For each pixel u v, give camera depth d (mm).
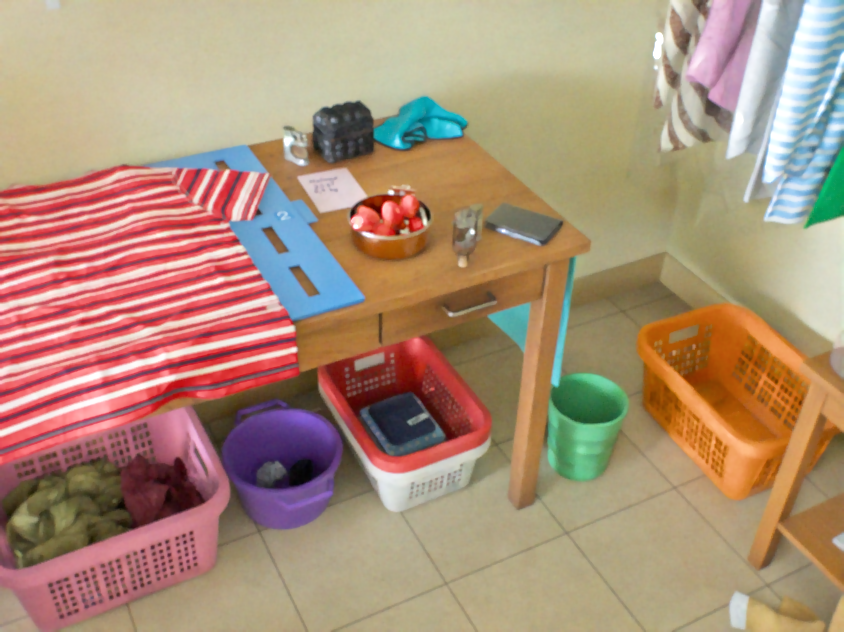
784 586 1999
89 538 1867
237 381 1459
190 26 1779
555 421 2138
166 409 1520
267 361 1480
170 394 1404
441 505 2151
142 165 1866
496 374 2509
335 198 1799
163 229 1659
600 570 2020
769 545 1977
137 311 1493
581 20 2193
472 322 2582
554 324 1835
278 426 2182
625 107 2410
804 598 1977
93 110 1783
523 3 2093
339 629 1892
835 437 2354
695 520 2134
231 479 2007
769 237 2423
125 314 1483
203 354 1420
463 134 2007
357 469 2231
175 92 1837
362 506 2143
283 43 1884
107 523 1885
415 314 1654
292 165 1897
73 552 1729
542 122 2310
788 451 1843
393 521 2111
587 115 2365
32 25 1650
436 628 1899
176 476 2077
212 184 1806
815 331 2368
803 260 2342
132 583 1922
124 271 1573
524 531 2098
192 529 1858
